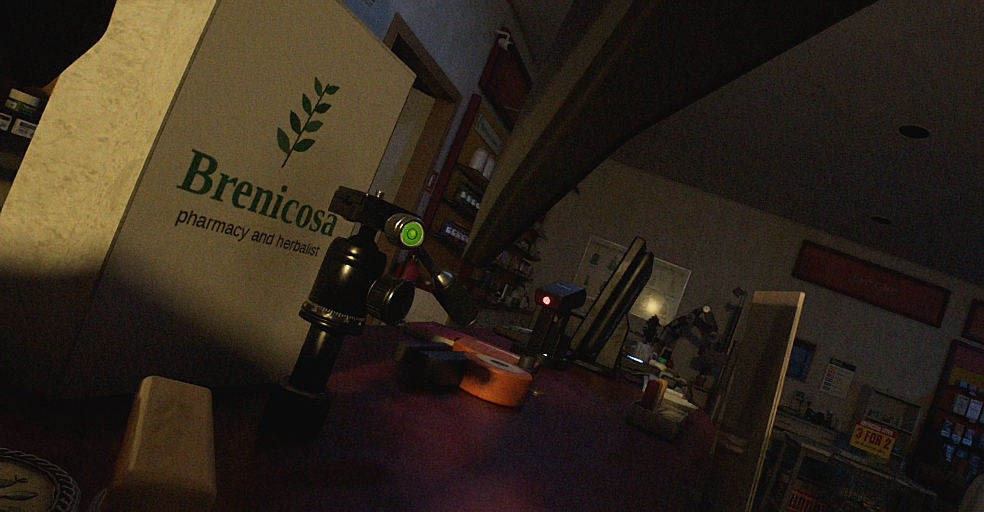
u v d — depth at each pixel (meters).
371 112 0.410
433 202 3.947
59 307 0.267
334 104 0.372
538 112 0.059
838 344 6.527
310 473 0.301
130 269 0.275
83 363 0.267
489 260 0.068
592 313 1.272
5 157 1.407
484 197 0.074
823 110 3.891
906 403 6.350
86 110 0.283
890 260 6.560
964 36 2.641
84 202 0.278
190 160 0.287
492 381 0.634
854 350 6.497
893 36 2.851
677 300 6.803
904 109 3.476
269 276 0.370
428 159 3.754
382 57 0.400
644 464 0.616
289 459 0.307
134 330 0.288
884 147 4.069
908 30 2.761
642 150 6.303
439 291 0.420
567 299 1.142
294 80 0.333
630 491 0.495
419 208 3.852
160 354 0.309
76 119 0.283
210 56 0.277
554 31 4.253
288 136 0.344
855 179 4.843
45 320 0.268
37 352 0.262
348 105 0.385
